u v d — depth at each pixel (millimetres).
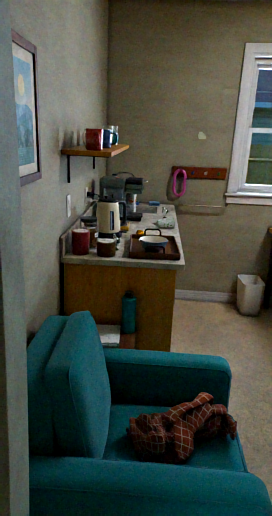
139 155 3534
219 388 1720
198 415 1484
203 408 1498
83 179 2533
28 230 1499
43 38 1572
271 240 3645
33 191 1533
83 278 2051
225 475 1180
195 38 3249
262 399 2502
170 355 1769
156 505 1115
